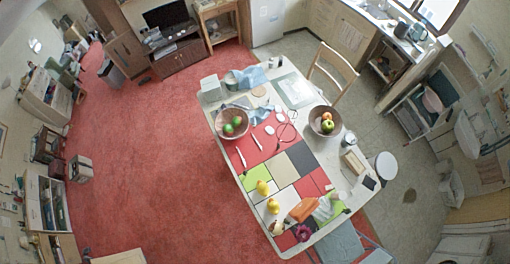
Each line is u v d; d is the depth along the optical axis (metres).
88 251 1.107
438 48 0.778
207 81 0.975
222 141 0.961
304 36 2.406
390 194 1.490
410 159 1.629
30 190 0.681
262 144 0.952
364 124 1.811
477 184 0.933
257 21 1.842
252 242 1.374
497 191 0.560
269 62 1.125
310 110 0.962
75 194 1.432
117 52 1.590
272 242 0.755
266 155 0.928
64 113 1.779
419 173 1.553
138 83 2.052
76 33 2.310
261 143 0.955
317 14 1.974
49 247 0.598
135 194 1.513
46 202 1.006
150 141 1.751
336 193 0.770
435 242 1.169
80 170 1.336
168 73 2.016
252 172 0.894
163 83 2.075
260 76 1.126
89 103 2.032
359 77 2.090
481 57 0.563
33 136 1.040
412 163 1.608
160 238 1.351
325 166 0.901
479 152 0.813
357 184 0.856
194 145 1.732
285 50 2.260
